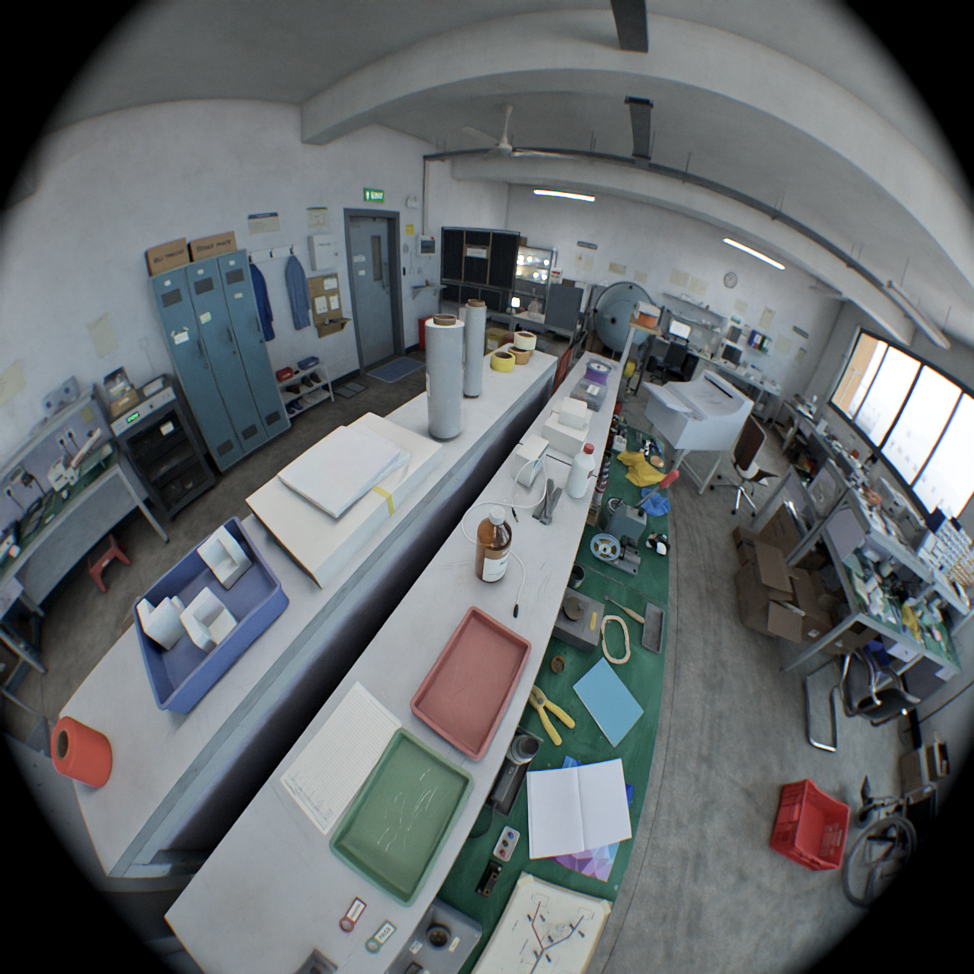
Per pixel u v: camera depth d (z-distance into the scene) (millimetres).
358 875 194
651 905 532
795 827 485
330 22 660
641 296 3621
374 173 2759
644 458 1716
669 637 1612
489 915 313
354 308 3443
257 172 1622
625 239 5020
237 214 1670
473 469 844
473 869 398
